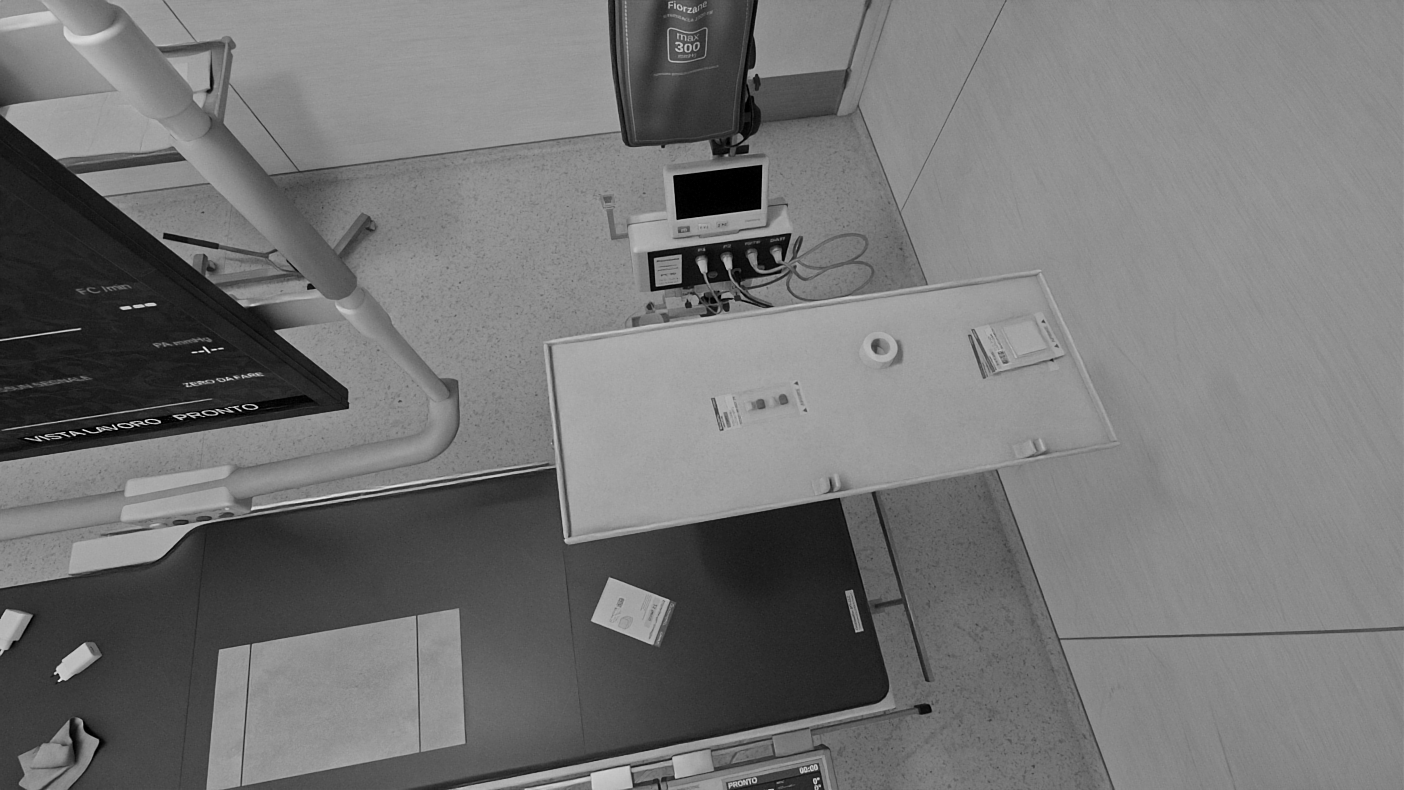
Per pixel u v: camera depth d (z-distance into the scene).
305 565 1.340
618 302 2.613
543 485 1.420
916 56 2.392
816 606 1.331
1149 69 1.401
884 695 1.272
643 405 0.880
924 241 2.581
